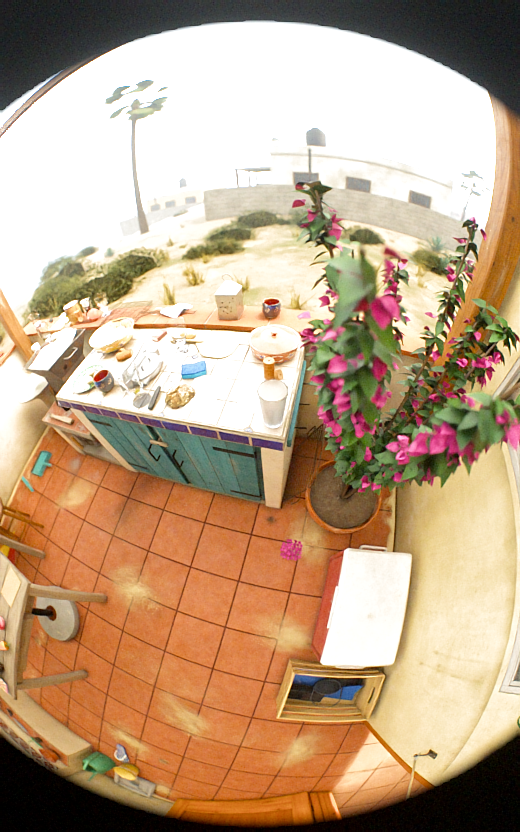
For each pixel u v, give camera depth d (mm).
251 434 829
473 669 281
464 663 336
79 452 1798
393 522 1385
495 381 645
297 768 388
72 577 1213
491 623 342
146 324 1237
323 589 1200
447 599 620
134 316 1305
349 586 909
